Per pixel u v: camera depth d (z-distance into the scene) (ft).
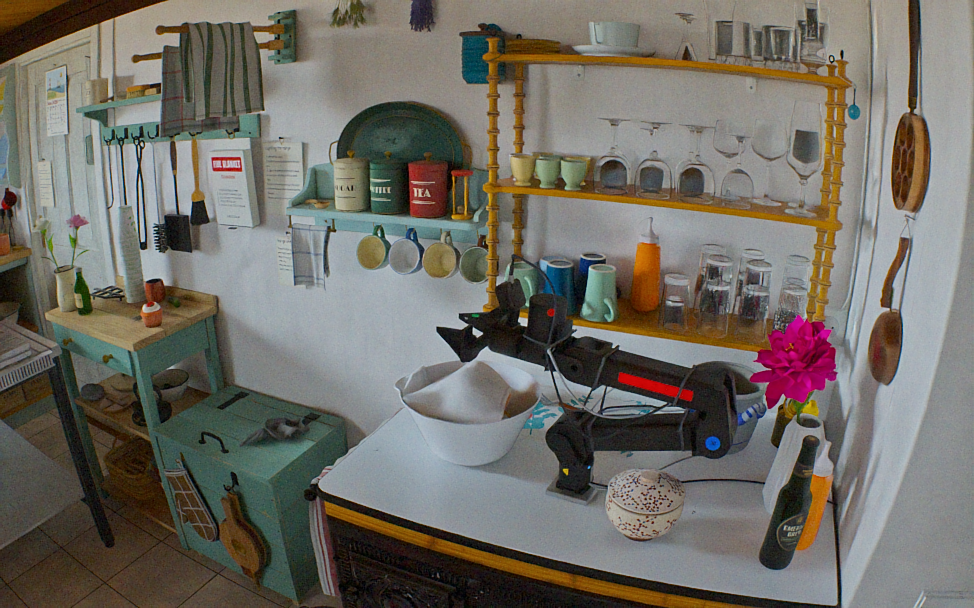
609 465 3.884
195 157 5.910
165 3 5.768
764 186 4.024
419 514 3.438
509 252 4.983
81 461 5.865
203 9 5.573
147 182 6.581
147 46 6.037
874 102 3.408
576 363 3.282
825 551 2.869
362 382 5.993
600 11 4.138
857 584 2.348
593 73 4.301
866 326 3.367
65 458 7.860
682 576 2.859
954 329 1.911
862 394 3.204
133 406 6.243
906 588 2.230
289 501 5.427
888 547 2.236
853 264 3.859
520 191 4.159
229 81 4.732
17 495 5.718
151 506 6.732
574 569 3.016
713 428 2.963
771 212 3.560
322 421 6.097
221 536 5.549
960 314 1.885
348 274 5.696
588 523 3.336
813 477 2.814
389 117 5.025
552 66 4.408
